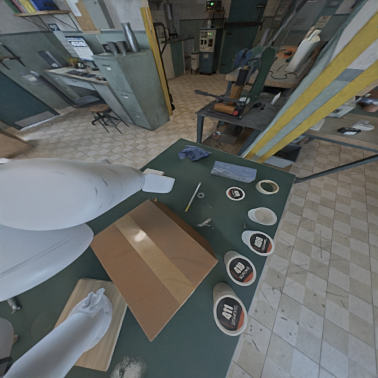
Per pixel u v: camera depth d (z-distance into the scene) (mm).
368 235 1001
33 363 173
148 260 231
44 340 204
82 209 70
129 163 1577
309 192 1250
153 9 2569
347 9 2020
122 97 1528
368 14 261
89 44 1544
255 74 1054
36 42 1760
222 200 455
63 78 1780
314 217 1100
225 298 259
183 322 278
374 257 912
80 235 105
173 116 2164
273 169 535
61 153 1737
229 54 3252
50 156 1706
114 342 257
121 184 102
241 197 452
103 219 425
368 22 199
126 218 280
